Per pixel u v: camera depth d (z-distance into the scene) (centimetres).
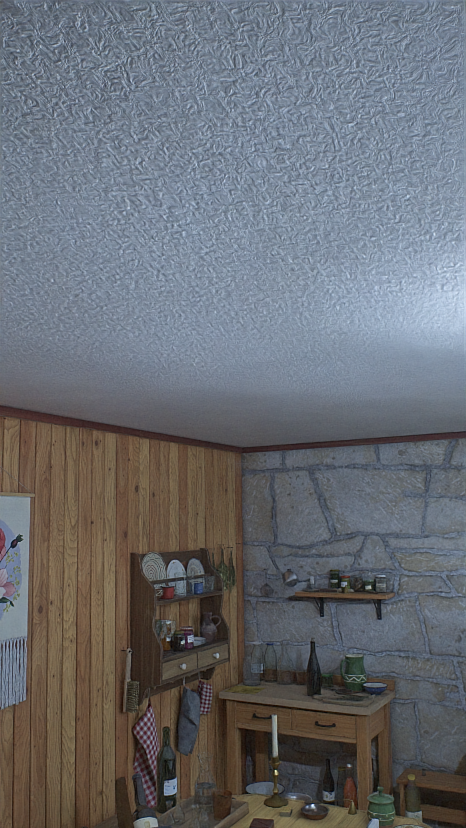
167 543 393.0
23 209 112.0
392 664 410.2
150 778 350.7
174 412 320.4
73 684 319.6
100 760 330.2
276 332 187.7
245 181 104.0
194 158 97.2
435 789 389.5
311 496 448.0
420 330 187.5
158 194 107.8
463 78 79.7
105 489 351.6
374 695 390.9
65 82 79.6
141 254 131.9
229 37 72.5
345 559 432.1
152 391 268.8
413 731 399.6
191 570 408.4
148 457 384.9
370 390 273.1
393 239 126.3
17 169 99.2
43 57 75.1
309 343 199.8
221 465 451.7
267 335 190.6
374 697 390.7
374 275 144.9
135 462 374.5
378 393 279.8
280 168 100.3
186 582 398.9
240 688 418.2
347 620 426.6
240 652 451.7
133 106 84.6
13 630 291.0
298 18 69.8
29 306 162.0
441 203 111.9
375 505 427.1
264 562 458.2
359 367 231.9
